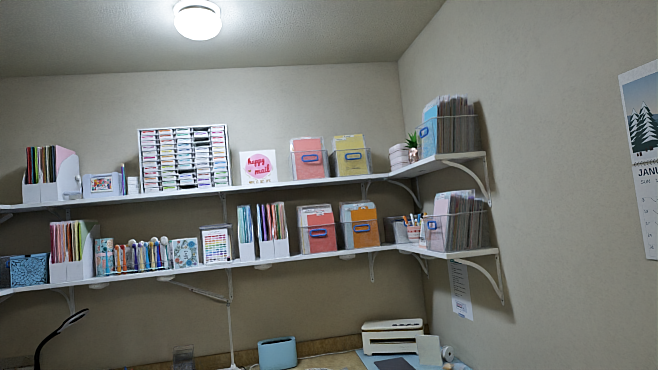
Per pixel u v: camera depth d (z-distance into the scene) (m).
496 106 1.602
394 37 2.292
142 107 2.409
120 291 2.298
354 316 2.474
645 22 0.968
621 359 1.118
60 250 2.044
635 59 1.002
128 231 2.334
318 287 2.459
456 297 2.096
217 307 2.365
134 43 2.056
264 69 2.537
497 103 1.594
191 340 2.328
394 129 2.623
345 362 2.245
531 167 1.424
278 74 2.546
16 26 1.788
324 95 2.577
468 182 1.873
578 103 1.191
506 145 1.559
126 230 2.333
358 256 2.512
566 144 1.252
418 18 2.089
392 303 2.515
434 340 2.046
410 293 2.537
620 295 1.103
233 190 2.201
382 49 2.446
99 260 2.127
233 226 2.421
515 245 1.556
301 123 2.538
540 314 1.443
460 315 2.066
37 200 2.041
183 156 2.171
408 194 2.596
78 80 2.371
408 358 2.195
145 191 2.126
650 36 0.959
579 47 1.170
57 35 1.901
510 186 1.555
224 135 2.215
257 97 2.514
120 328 2.280
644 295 1.032
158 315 2.315
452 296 2.142
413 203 2.595
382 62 2.654
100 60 2.214
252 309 2.392
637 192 1.021
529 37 1.377
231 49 2.238
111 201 2.137
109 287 2.292
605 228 1.134
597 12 1.099
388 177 2.359
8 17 1.711
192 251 2.119
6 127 2.292
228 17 1.890
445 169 2.098
